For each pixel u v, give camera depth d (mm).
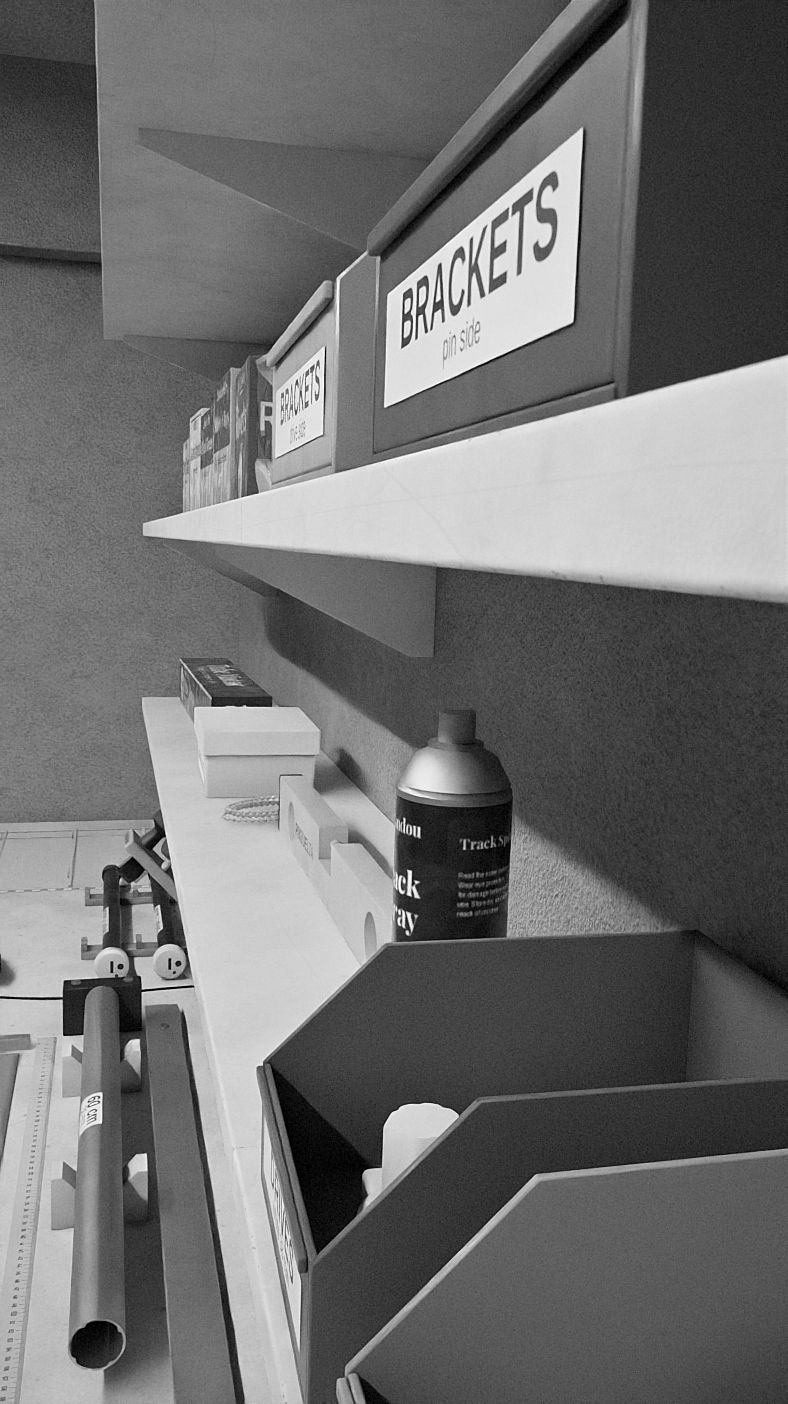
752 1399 332
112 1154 1002
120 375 2305
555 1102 354
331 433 315
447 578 935
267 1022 644
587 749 661
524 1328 312
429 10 658
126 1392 804
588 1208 311
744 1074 468
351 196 906
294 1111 483
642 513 118
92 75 2148
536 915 741
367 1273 348
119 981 1386
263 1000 674
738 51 137
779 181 140
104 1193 939
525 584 760
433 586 963
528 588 754
